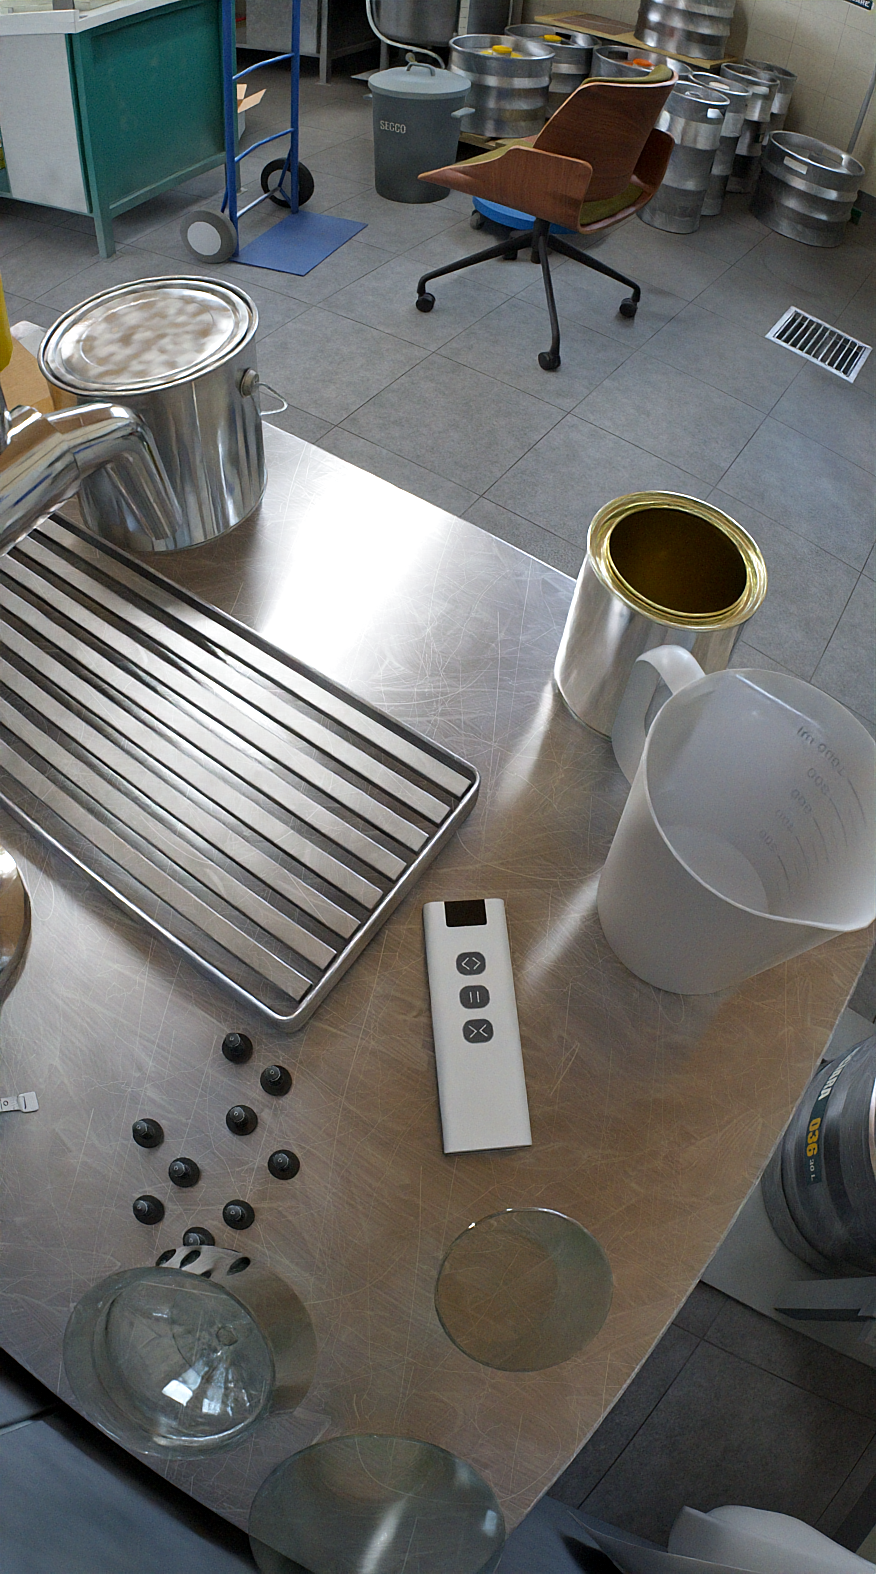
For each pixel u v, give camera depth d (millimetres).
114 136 2199
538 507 1984
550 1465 355
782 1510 1010
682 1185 433
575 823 534
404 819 524
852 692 1794
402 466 2025
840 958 499
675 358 2336
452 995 461
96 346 523
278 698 533
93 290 2400
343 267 2478
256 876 479
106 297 550
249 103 2903
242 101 2999
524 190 1845
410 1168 433
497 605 610
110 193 2356
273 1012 465
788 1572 516
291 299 2373
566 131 1684
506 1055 447
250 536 629
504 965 470
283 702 532
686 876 372
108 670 536
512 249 2209
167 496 280
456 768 524
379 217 2669
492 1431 365
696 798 510
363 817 500
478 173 1860
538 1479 351
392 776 512
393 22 3005
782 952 398
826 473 2143
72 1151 423
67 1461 323
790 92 2779
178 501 581
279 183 2561
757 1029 477
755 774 479
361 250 2539
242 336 527
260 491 644
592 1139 445
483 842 525
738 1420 1103
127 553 581
